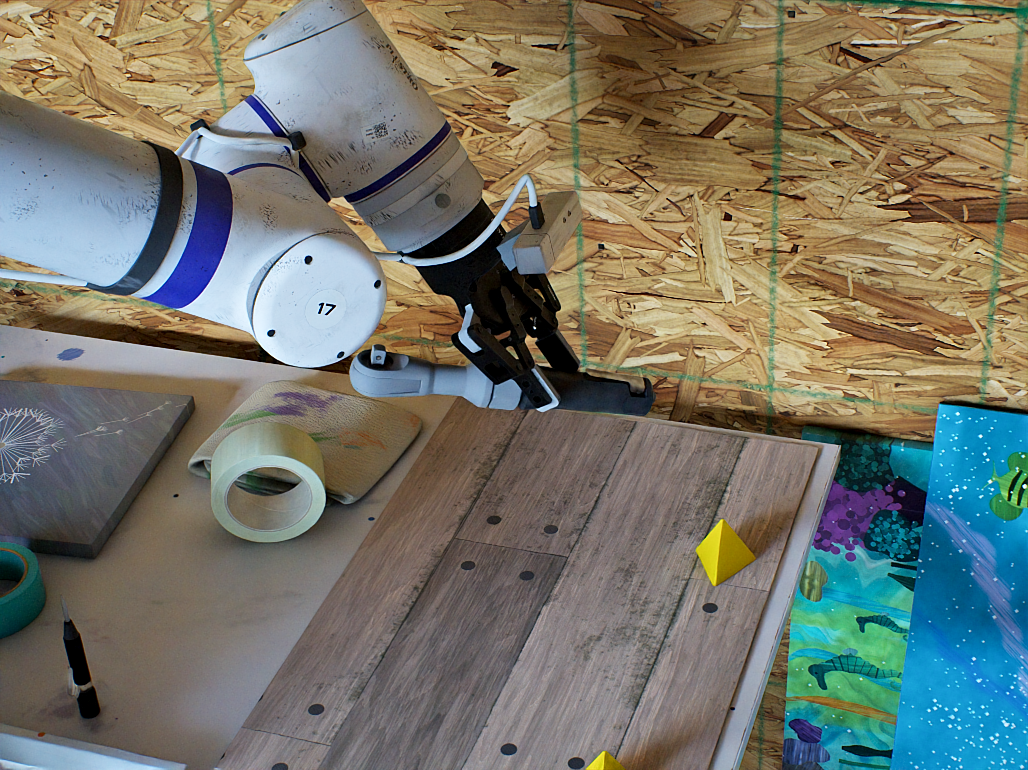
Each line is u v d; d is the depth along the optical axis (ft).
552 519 5.485
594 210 5.798
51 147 3.591
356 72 4.338
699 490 5.567
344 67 4.326
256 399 6.026
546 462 5.738
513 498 5.586
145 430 5.932
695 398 6.065
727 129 5.486
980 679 5.725
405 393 4.689
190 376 6.311
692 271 5.800
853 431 5.927
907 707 5.806
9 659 5.091
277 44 4.302
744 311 5.816
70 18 6.074
